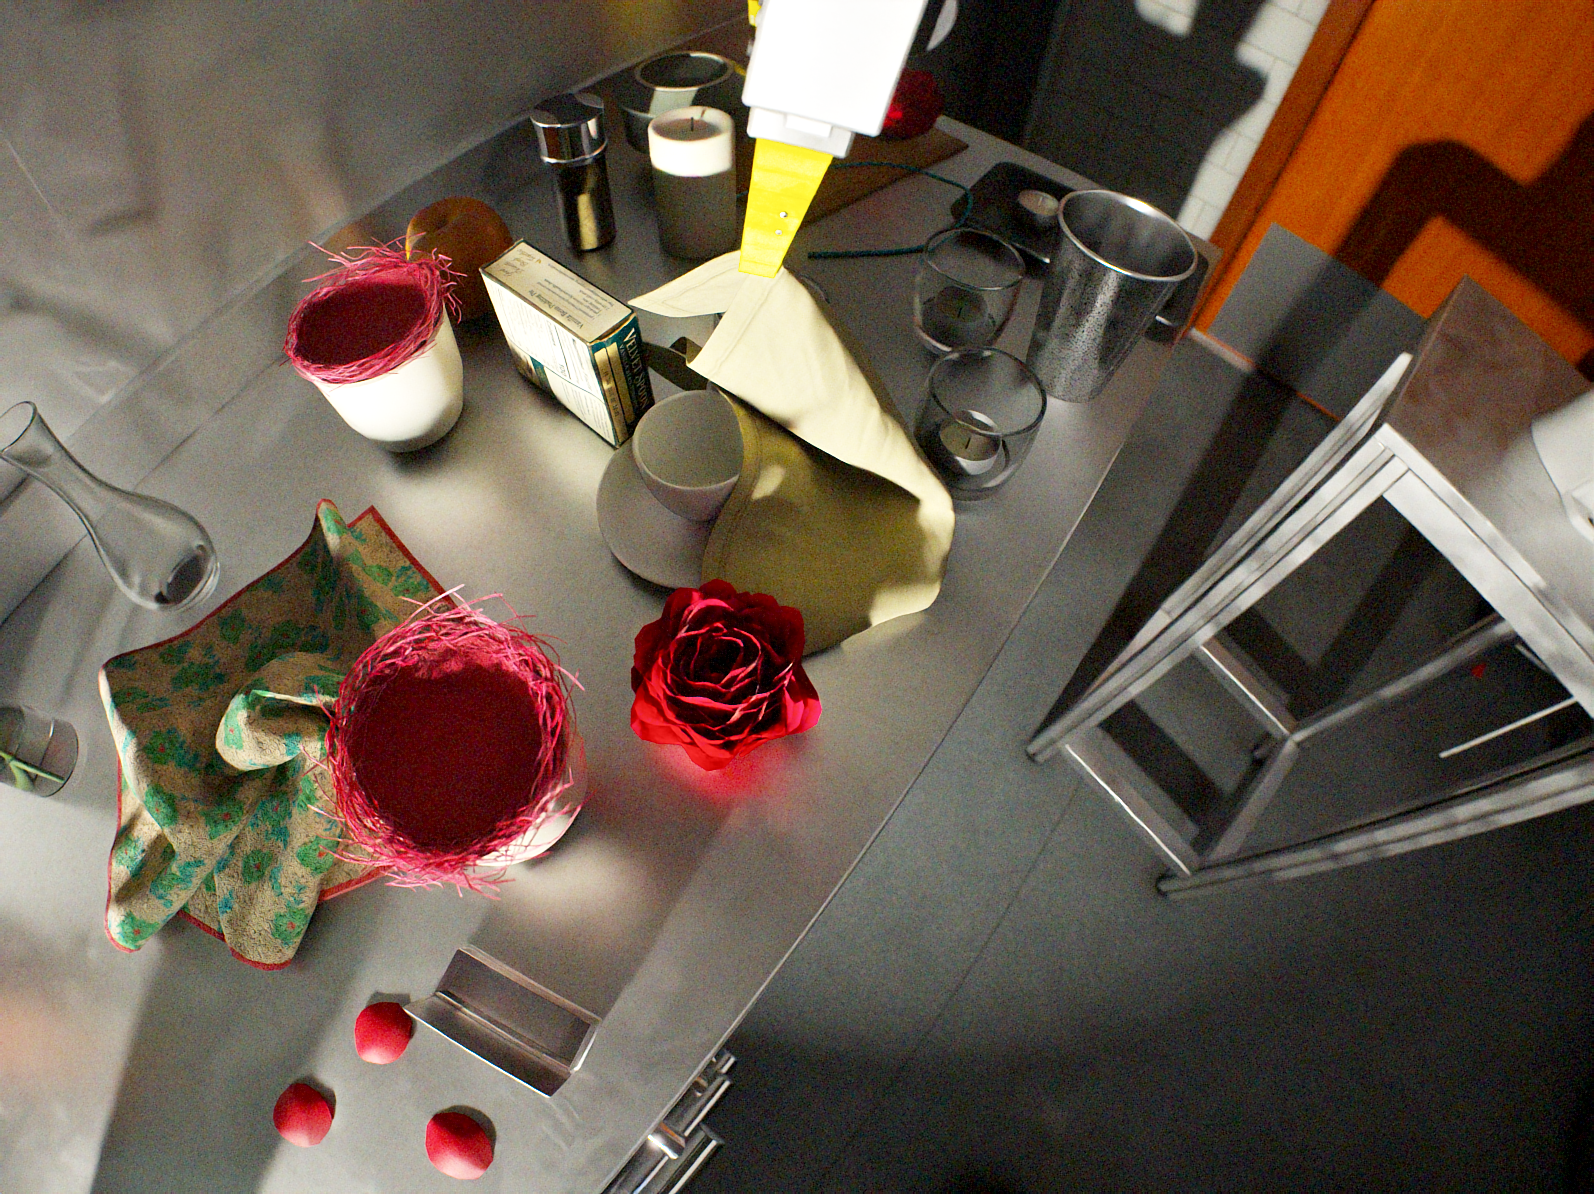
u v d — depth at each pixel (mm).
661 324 480
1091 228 409
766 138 211
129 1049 247
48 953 261
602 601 380
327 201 432
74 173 275
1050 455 440
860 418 347
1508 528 408
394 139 446
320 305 361
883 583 375
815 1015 1043
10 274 272
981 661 373
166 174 323
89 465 365
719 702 304
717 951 301
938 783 1232
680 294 315
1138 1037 1023
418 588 373
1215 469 1599
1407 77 1024
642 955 298
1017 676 1332
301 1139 240
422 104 446
